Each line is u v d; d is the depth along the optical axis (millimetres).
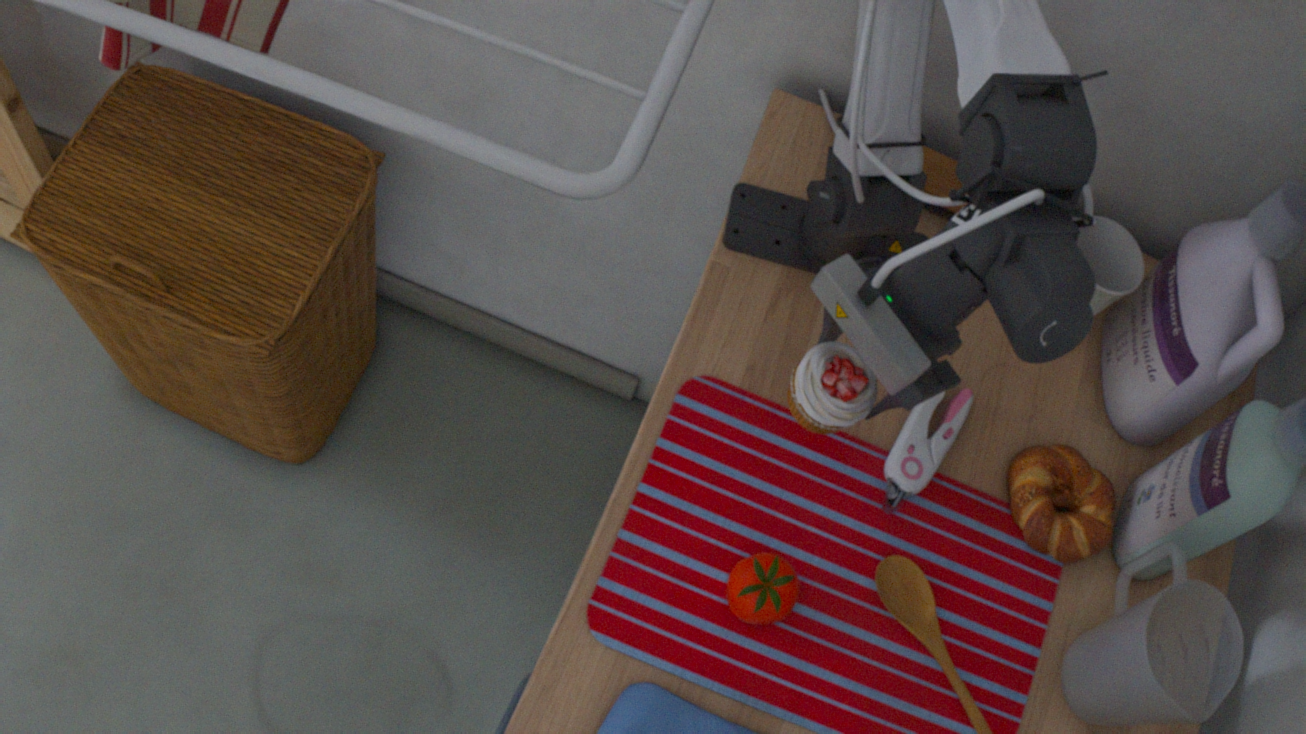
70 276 1460
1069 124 622
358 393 1939
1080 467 894
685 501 923
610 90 1274
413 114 671
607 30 1189
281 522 1842
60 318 2003
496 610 1778
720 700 854
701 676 860
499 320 1908
